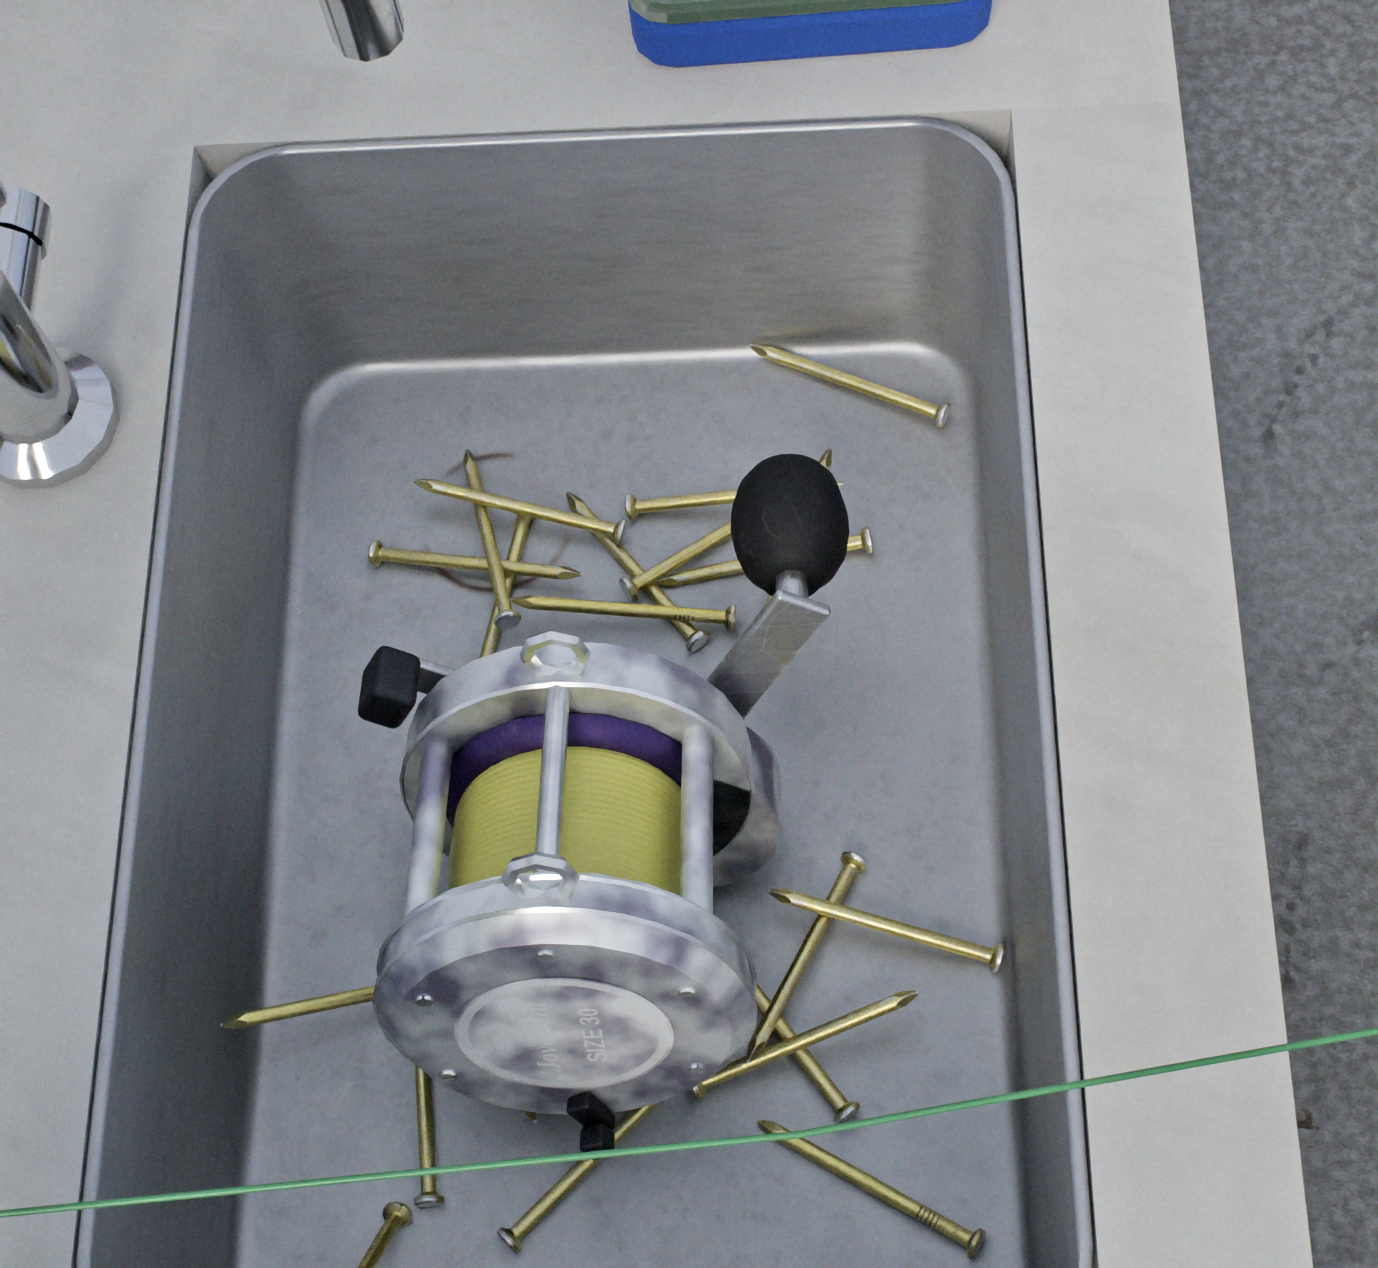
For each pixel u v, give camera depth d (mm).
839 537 627
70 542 600
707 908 566
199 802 620
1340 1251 1315
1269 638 1479
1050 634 569
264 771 693
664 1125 647
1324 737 1448
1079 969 531
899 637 705
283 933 680
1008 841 663
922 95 640
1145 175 623
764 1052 643
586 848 575
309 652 718
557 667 595
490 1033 577
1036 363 601
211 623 638
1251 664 1473
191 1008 607
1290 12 1689
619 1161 644
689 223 682
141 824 568
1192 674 560
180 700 605
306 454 748
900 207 674
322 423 753
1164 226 616
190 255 634
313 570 730
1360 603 1485
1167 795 548
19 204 581
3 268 573
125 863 559
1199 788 548
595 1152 142
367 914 680
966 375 739
